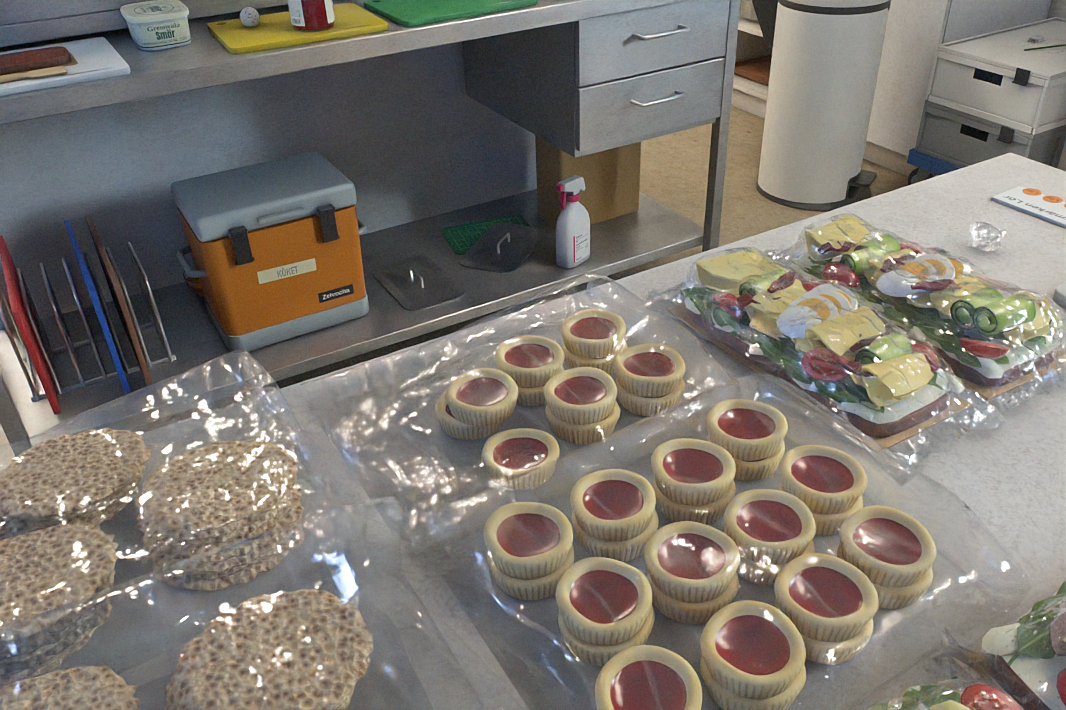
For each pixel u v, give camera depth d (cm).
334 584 55.5
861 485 56.3
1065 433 65.3
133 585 56.0
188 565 55.4
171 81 156.7
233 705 44.0
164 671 50.6
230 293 197.6
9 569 52.4
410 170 261.0
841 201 312.5
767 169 316.7
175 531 55.2
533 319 80.6
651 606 51.1
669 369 68.3
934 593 53.5
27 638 48.8
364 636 47.2
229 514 55.8
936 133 300.5
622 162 251.4
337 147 246.5
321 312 211.4
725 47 217.5
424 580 55.6
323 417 69.6
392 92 247.0
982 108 283.3
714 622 47.9
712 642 47.0
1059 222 92.5
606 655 48.8
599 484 57.8
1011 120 275.8
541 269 235.7
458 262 240.3
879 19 281.1
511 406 65.2
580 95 203.1
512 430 64.7
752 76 389.6
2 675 49.4
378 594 54.8
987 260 87.0
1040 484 61.0
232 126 229.7
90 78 151.8
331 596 49.5
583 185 228.9
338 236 202.4
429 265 238.5
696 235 249.3
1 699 45.1
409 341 249.9
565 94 207.6
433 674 49.9
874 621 52.0
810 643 48.8
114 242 228.5
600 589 50.8
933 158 302.3
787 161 307.6
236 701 44.1
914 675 48.9
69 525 55.3
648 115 215.5
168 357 202.3
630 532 54.8
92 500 58.0
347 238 205.5
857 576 50.3
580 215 230.1
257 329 205.4
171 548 55.5
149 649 51.9
